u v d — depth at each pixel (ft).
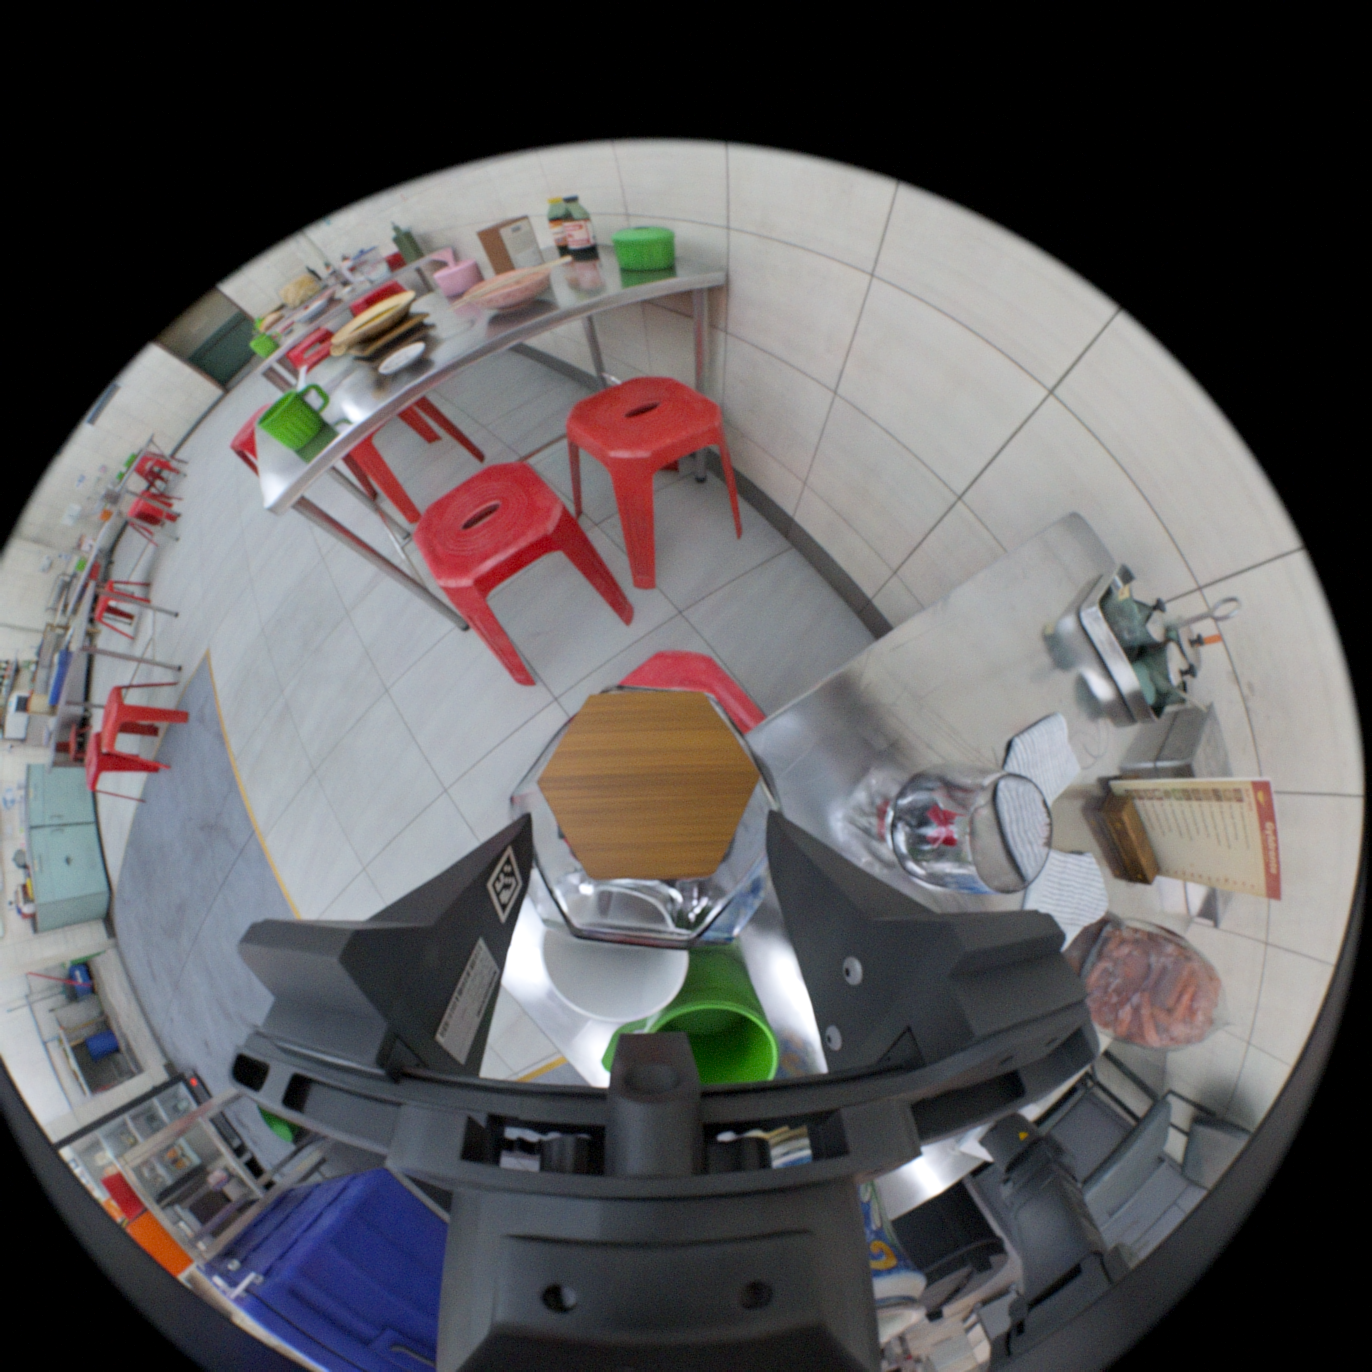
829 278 0.620
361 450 2.287
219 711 3.905
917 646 0.979
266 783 3.865
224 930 4.114
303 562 3.668
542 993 1.120
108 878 4.623
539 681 3.533
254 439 2.312
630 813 0.327
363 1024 0.186
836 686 1.009
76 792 3.862
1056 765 0.922
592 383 3.096
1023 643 0.941
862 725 1.010
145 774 4.219
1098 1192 1.179
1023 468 0.956
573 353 2.669
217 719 3.917
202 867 4.096
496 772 3.613
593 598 3.448
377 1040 0.180
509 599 3.505
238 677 3.845
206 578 3.868
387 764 3.698
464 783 3.643
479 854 0.326
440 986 0.248
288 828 3.865
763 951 1.066
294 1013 0.183
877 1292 0.435
